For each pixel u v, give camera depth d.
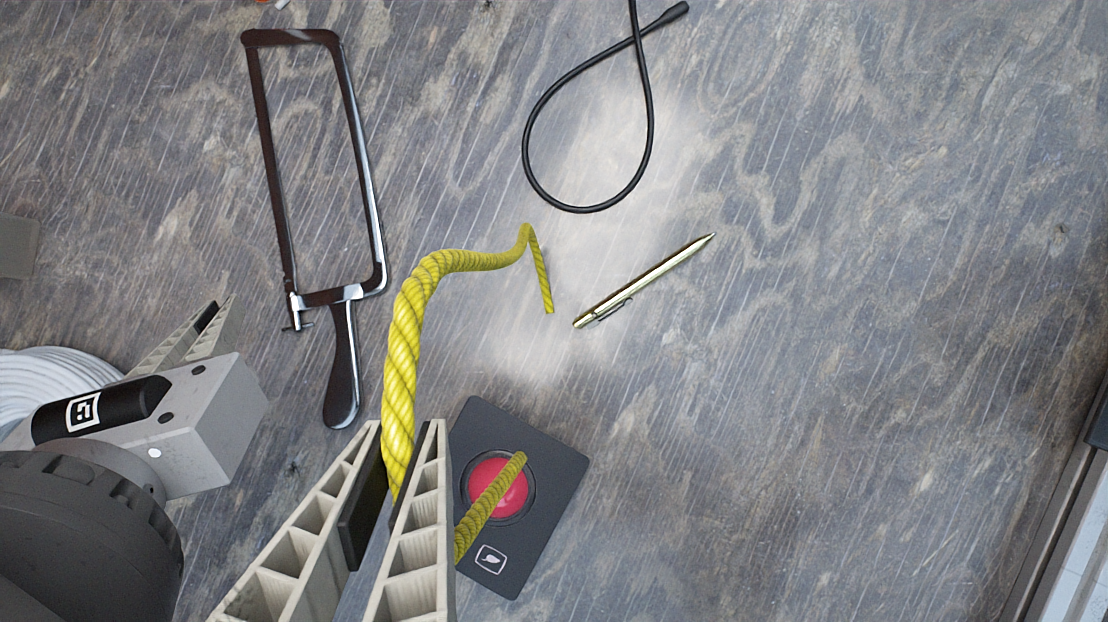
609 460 0.549
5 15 0.589
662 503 0.546
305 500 0.129
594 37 0.556
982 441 0.531
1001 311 0.531
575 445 0.551
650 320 0.549
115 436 0.285
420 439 0.146
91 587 0.210
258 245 0.571
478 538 0.512
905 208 0.537
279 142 0.571
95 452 0.268
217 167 0.575
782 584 0.539
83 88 0.583
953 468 0.532
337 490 0.138
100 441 0.273
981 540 0.530
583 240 0.553
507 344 0.556
